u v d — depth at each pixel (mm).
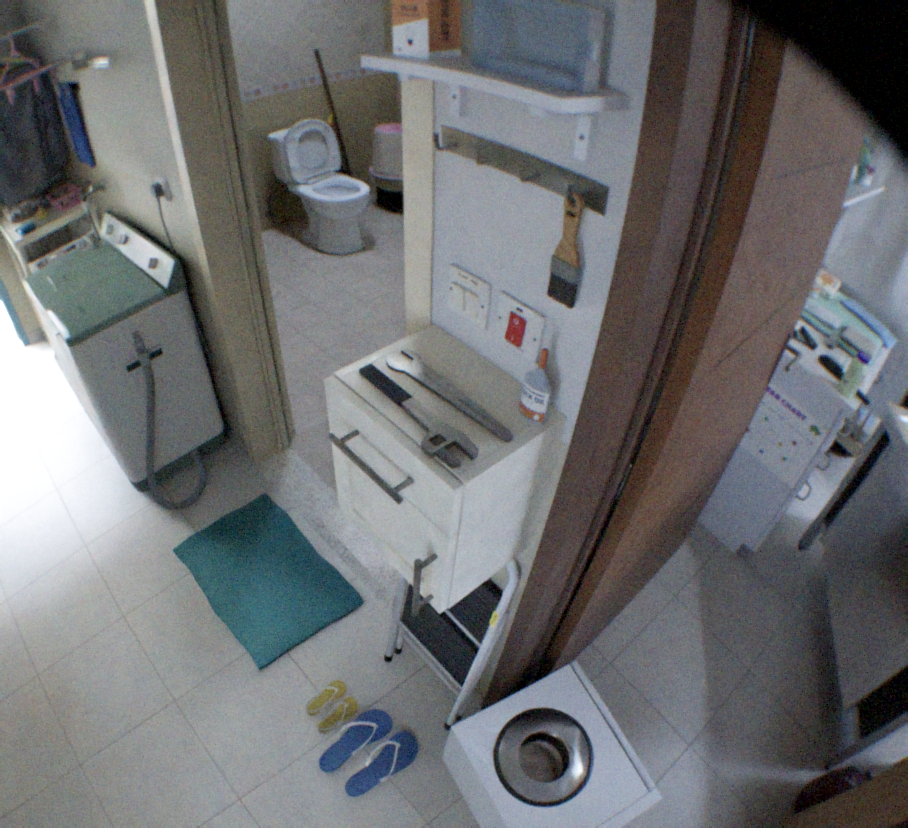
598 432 820
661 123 437
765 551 2111
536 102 431
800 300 1100
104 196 2160
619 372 721
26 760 1823
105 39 1235
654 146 465
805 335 1477
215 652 2021
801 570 2052
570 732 1488
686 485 1342
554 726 1500
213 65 1164
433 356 952
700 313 708
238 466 2461
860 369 1264
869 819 959
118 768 1810
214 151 1381
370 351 2820
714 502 2079
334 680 1949
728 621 1962
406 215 868
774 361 1282
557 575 1179
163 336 1918
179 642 2047
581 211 587
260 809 1733
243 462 2471
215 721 1890
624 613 2012
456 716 1760
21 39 1744
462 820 1685
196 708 1916
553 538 1064
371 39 2857
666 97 409
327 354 2827
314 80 2929
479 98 602
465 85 476
